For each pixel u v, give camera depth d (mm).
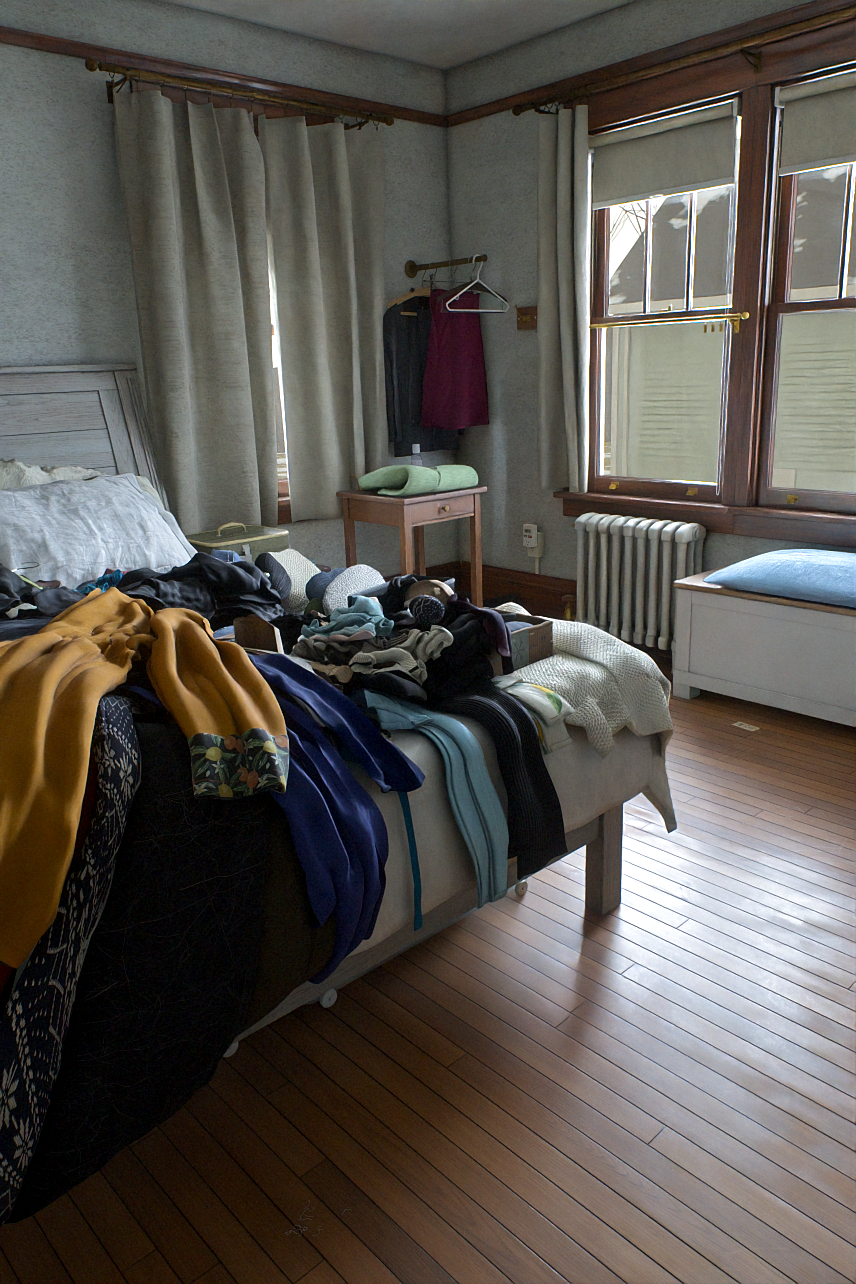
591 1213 1453
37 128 3255
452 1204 1476
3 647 1345
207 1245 1423
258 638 1796
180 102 3555
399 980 2022
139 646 1507
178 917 1268
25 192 3266
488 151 4310
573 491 4149
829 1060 1748
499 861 1737
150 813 1295
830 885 2323
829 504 3526
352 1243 1417
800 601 3187
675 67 3530
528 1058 1781
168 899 1263
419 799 1668
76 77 3311
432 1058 1791
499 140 4251
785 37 3224
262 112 3787
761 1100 1660
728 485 3761
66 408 3412
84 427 3448
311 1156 1576
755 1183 1494
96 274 3480
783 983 1967
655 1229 1421
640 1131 1603
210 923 1299
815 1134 1583
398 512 3868
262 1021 1588
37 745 1148
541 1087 1708
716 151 3537
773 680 3346
